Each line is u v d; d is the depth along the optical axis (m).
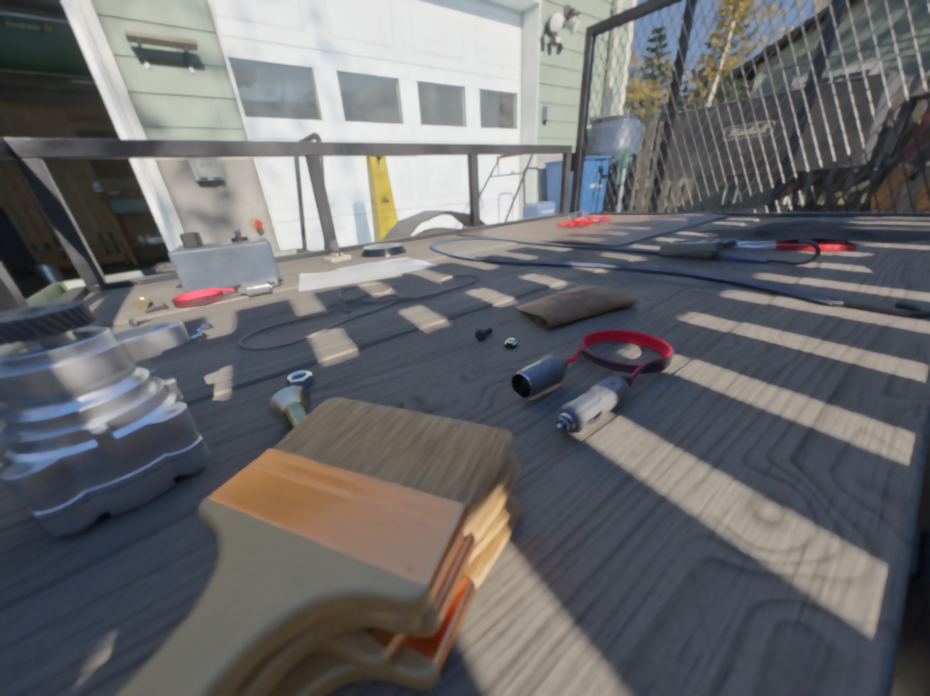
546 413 0.256
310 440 0.165
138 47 1.784
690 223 1.102
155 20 1.789
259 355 0.388
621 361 0.320
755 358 0.304
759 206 2.724
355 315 0.496
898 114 2.557
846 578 0.139
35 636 0.142
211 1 1.874
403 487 0.133
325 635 0.112
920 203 2.351
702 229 1.000
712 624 0.128
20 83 5.847
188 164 2.039
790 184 2.706
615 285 0.552
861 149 2.207
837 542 0.153
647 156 3.915
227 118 2.080
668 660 0.120
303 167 2.566
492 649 0.126
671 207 3.890
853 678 0.112
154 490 0.205
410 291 0.602
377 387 0.311
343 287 0.671
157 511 0.197
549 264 0.697
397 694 0.117
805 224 0.870
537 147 1.490
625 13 1.314
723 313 0.409
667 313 0.422
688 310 0.426
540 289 0.556
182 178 2.043
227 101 2.060
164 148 0.804
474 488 0.133
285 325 0.482
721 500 0.176
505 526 0.163
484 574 0.145
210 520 0.126
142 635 0.140
